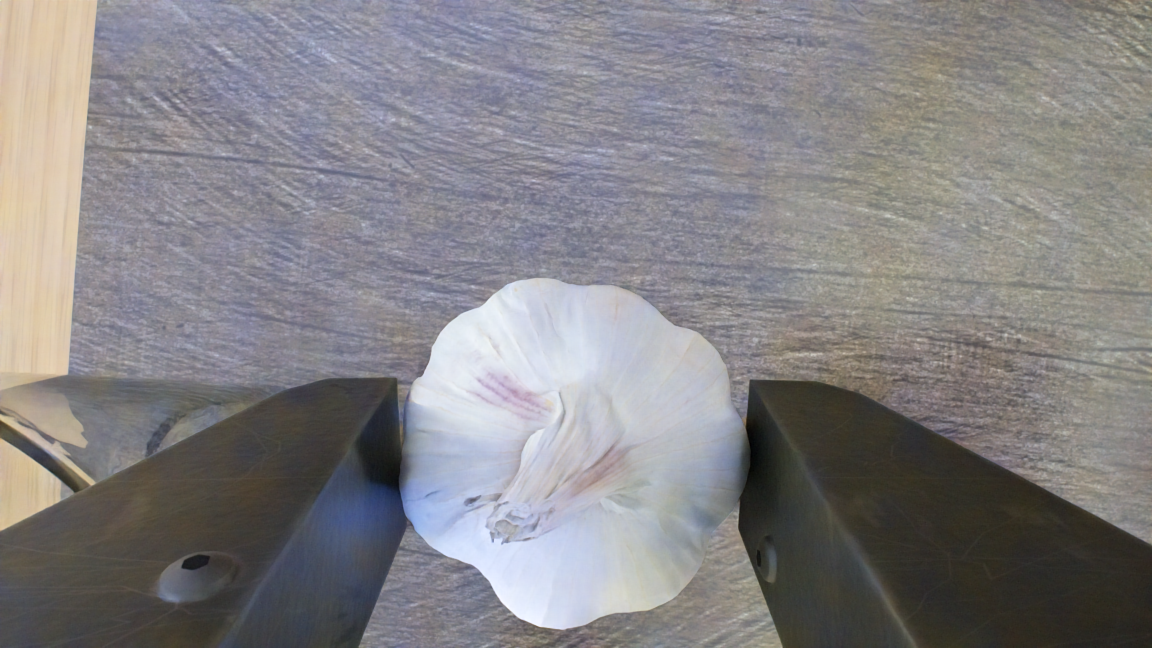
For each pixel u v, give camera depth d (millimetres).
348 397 102
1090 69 247
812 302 250
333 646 81
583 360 94
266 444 87
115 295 247
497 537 81
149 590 61
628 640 257
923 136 248
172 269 247
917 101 247
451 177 246
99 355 248
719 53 245
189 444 87
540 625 102
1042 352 253
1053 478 255
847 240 249
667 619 256
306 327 249
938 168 248
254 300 248
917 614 59
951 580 63
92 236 246
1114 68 247
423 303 249
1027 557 67
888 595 61
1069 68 247
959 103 247
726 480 99
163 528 70
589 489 84
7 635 55
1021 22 246
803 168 248
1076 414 254
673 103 246
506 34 244
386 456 104
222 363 249
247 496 76
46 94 245
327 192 246
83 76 245
